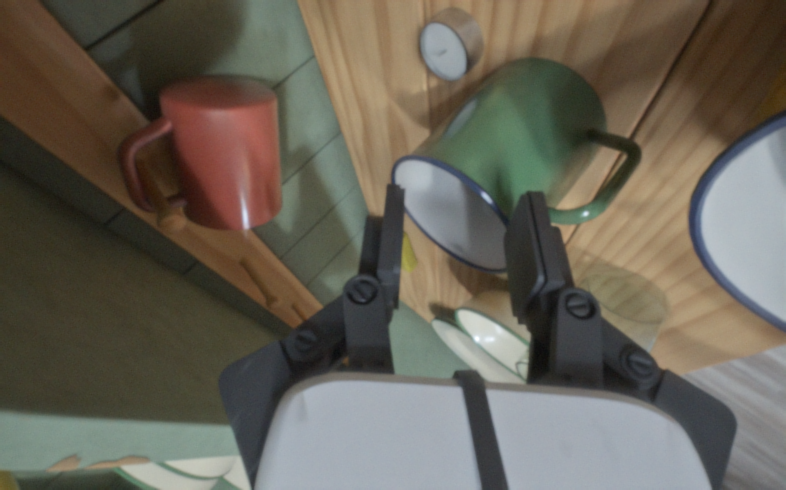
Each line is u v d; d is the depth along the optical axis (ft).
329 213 1.731
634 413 0.271
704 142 0.567
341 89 1.237
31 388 0.311
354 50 1.024
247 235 1.332
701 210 0.312
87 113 0.770
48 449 0.322
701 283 0.775
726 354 0.881
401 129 1.161
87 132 0.789
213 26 0.906
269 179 0.920
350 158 1.617
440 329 2.565
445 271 1.871
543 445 0.255
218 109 0.752
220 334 0.984
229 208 0.891
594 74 0.609
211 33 0.911
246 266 1.365
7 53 0.627
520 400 0.277
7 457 0.292
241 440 0.306
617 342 0.345
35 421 0.296
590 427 0.264
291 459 0.255
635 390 0.330
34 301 0.424
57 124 0.741
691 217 0.319
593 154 0.651
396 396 0.280
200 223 0.919
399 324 3.155
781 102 0.254
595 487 0.238
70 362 0.384
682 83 0.529
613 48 0.559
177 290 1.011
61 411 0.318
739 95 0.491
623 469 0.246
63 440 0.330
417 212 0.782
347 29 0.976
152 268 0.993
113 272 0.721
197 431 0.499
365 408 0.274
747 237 0.352
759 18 0.418
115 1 0.741
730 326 0.806
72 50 0.695
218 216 0.899
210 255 1.251
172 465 0.838
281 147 1.289
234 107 0.767
